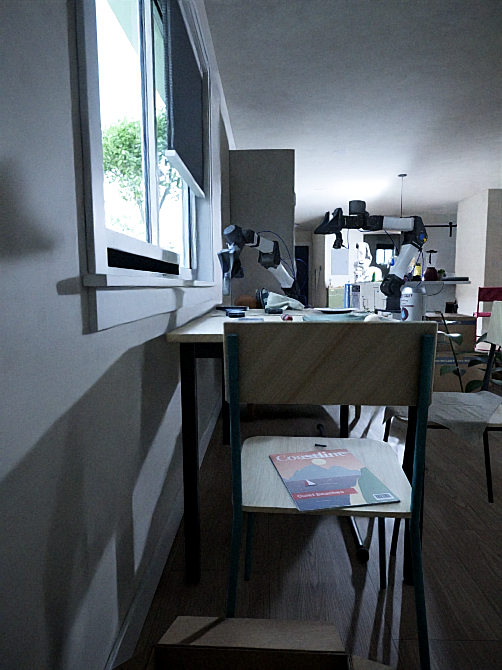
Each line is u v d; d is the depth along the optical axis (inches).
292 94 137.66
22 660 22.87
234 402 30.70
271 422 107.71
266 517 63.61
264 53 113.22
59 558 27.00
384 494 33.86
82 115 30.18
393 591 48.09
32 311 24.00
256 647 26.38
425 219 375.08
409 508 32.10
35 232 24.35
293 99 141.37
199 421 84.08
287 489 35.01
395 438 95.92
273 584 49.35
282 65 119.46
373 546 56.38
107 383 35.32
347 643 41.16
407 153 200.42
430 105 146.84
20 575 22.72
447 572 51.20
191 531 48.79
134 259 44.53
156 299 48.86
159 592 48.18
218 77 121.59
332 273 381.60
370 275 273.49
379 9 95.45
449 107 148.61
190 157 81.99
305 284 491.56
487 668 38.38
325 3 93.29
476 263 291.91
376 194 290.95
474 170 231.20
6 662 21.46
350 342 29.75
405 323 29.14
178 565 52.82
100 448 33.76
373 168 225.87
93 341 32.48
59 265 27.17
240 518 32.95
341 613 44.92
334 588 48.63
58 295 27.02
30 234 23.83
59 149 27.24
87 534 31.24
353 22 100.11
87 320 31.41
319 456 41.46
